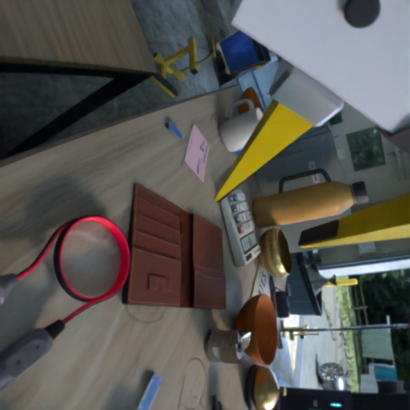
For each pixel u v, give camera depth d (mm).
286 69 66
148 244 304
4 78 1051
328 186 586
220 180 538
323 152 655
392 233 113
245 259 497
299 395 2237
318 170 604
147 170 342
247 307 432
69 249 224
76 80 1405
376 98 54
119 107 1674
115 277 261
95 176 266
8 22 297
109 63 452
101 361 224
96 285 240
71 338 207
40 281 196
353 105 58
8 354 152
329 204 577
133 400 242
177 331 323
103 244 257
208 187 484
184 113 465
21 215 195
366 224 125
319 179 684
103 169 278
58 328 186
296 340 4095
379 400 1927
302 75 65
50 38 351
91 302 216
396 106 53
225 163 581
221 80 3608
